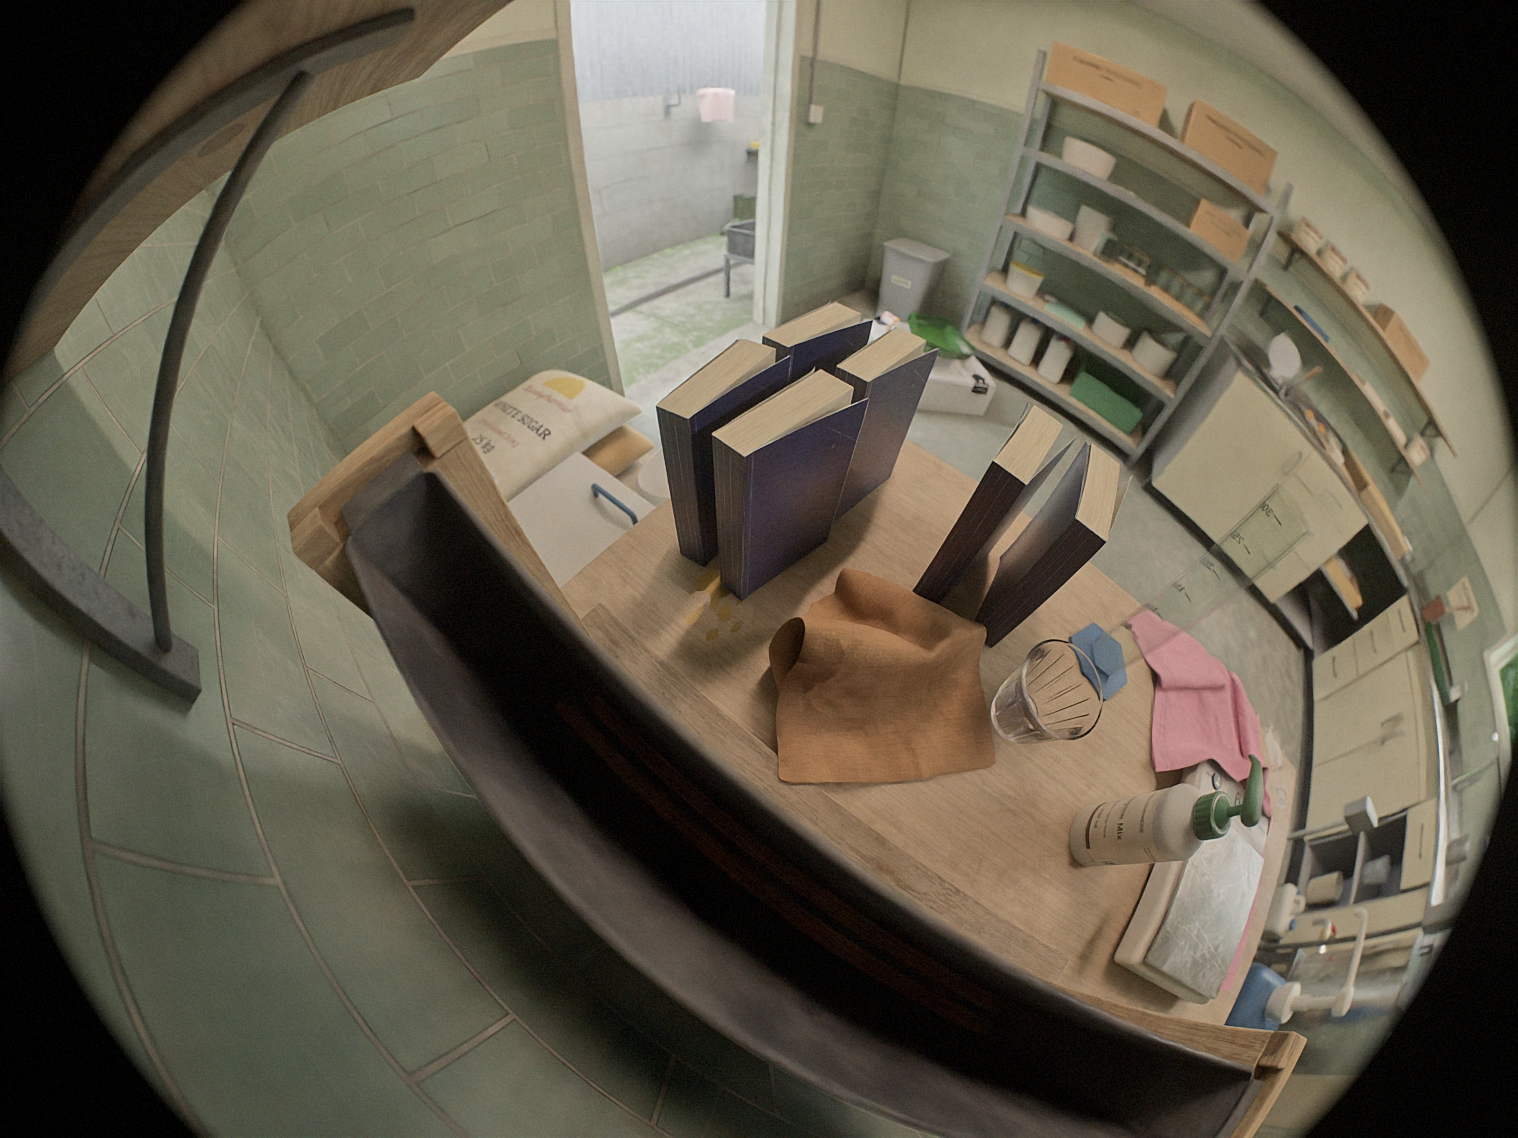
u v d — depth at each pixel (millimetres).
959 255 1954
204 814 51
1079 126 913
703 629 392
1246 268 790
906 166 1692
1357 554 884
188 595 92
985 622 371
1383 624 565
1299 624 1180
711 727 333
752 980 101
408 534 149
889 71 1163
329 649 223
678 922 111
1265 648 1241
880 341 333
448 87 402
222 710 87
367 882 108
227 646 110
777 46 857
